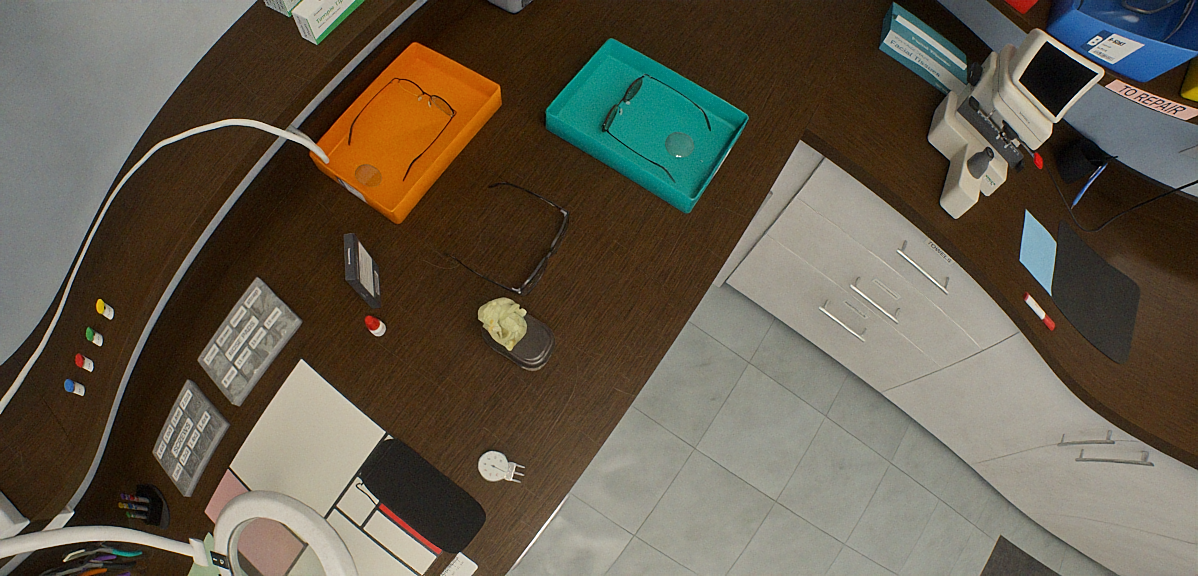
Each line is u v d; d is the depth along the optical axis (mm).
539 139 946
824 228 1210
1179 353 850
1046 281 897
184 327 822
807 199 1171
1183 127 821
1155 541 1115
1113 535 1207
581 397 827
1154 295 894
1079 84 567
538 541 1595
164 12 452
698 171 930
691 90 946
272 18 589
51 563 639
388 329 850
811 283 1423
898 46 1000
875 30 1060
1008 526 1547
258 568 726
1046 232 933
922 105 1004
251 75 562
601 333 854
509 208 909
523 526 772
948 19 1028
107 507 702
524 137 947
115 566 616
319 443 795
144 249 499
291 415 805
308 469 782
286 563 734
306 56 567
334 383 823
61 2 343
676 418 1707
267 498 510
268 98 551
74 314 472
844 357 1612
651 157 936
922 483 1635
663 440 1688
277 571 728
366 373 829
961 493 1613
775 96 986
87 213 494
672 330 857
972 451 1467
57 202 431
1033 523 1542
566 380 834
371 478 774
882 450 1675
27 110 361
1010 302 881
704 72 996
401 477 775
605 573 1568
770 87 992
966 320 1076
